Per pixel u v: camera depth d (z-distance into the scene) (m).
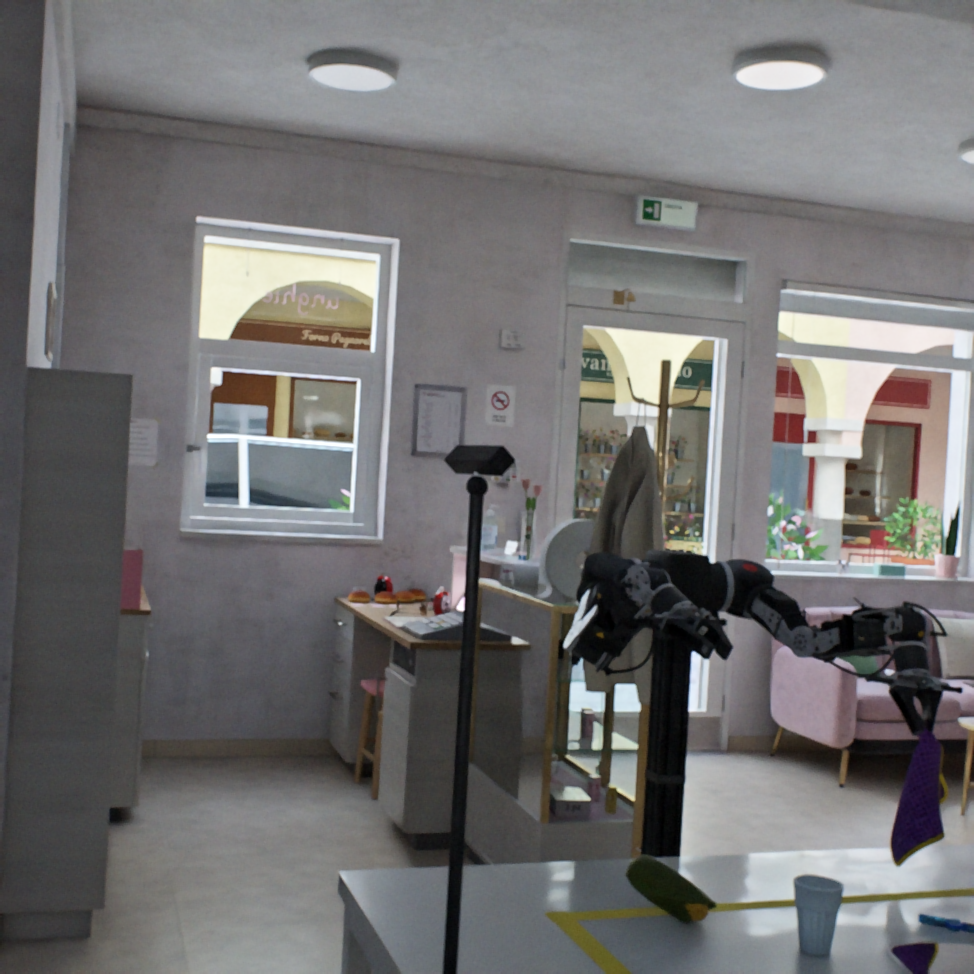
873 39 4.216
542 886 1.977
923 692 2.154
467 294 6.154
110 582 3.563
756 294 6.614
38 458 3.499
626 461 3.503
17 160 3.390
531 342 6.257
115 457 3.559
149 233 5.711
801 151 5.644
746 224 6.587
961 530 7.222
